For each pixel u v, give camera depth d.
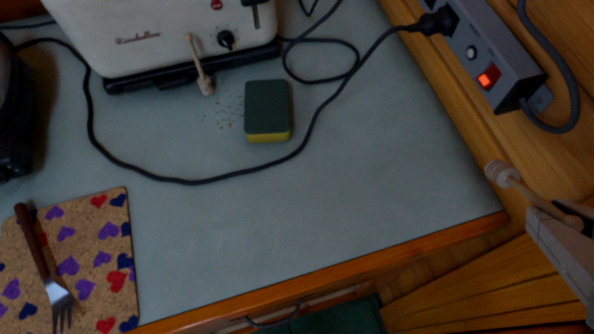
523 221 0.431
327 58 0.578
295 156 0.493
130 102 0.535
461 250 0.600
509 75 0.344
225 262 0.425
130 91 0.545
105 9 0.409
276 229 0.444
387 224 0.447
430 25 0.395
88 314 0.393
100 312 0.394
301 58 0.578
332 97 0.466
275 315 1.119
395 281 1.020
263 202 0.461
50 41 0.595
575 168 0.339
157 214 0.452
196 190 0.468
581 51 0.302
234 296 0.411
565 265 0.198
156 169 0.482
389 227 0.446
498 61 0.353
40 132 0.510
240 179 0.476
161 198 0.463
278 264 0.424
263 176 0.478
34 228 0.429
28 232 0.421
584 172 0.331
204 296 0.406
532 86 0.343
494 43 0.358
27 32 0.605
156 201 0.461
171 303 0.403
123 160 0.489
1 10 0.595
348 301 1.258
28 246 0.414
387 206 0.459
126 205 0.454
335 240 0.438
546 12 0.324
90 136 0.500
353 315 1.236
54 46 0.590
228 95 0.542
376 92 0.546
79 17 0.408
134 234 0.440
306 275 0.418
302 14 0.627
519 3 0.329
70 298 0.398
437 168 0.485
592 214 0.217
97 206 0.453
